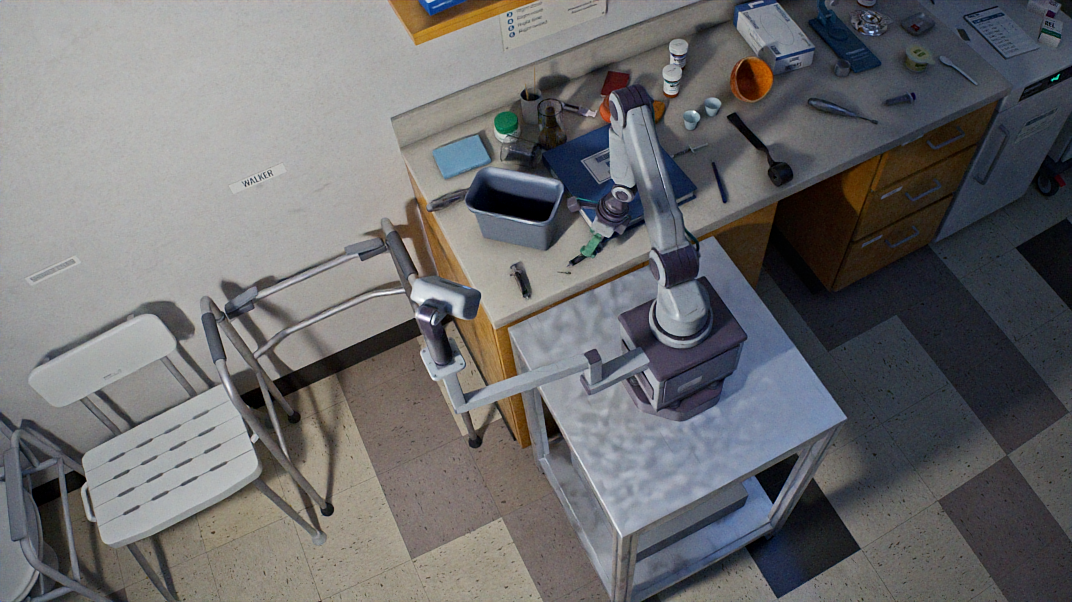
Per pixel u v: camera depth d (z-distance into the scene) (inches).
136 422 101.72
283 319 99.86
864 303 111.82
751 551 94.87
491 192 78.18
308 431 108.23
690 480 65.72
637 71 89.60
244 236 86.55
